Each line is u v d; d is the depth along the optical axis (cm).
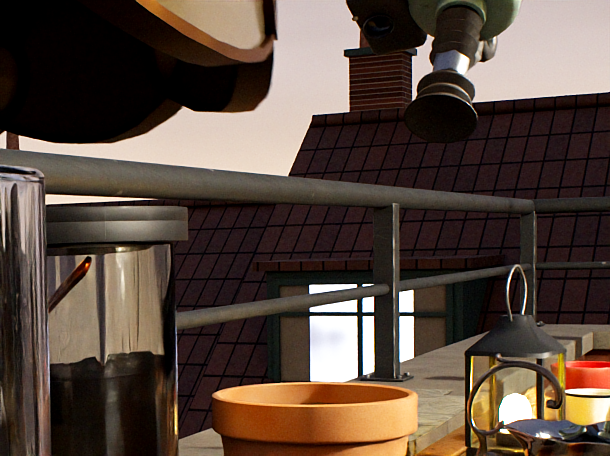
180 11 11.5
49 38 22.9
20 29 23.4
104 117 21.8
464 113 45.1
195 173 160.8
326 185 205.9
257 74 15.5
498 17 47.4
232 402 62.0
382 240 241.9
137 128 21.0
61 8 22.6
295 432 59.9
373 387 67.1
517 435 61.3
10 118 23.7
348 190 215.7
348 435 59.6
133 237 61.8
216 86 17.8
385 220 241.3
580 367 203.7
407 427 61.3
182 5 11.5
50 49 22.9
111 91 21.6
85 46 22.1
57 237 60.3
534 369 61.7
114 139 21.8
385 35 49.9
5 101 23.9
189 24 11.5
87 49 22.1
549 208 369.7
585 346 336.7
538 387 164.9
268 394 68.7
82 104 22.3
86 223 60.6
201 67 18.6
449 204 279.8
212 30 12.1
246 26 13.1
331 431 59.5
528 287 374.2
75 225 60.4
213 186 165.4
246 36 13.1
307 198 198.5
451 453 184.5
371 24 49.7
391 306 242.0
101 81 21.8
